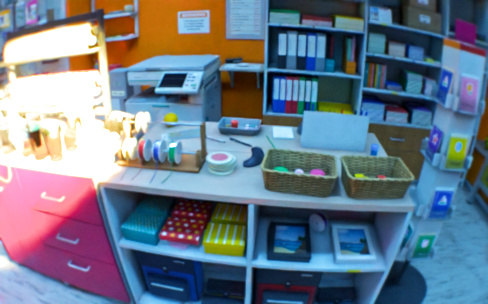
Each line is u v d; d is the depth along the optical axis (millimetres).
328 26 2232
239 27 2675
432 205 1243
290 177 1041
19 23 2338
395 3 2298
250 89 2918
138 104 2282
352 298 1429
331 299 1443
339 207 1028
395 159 1131
